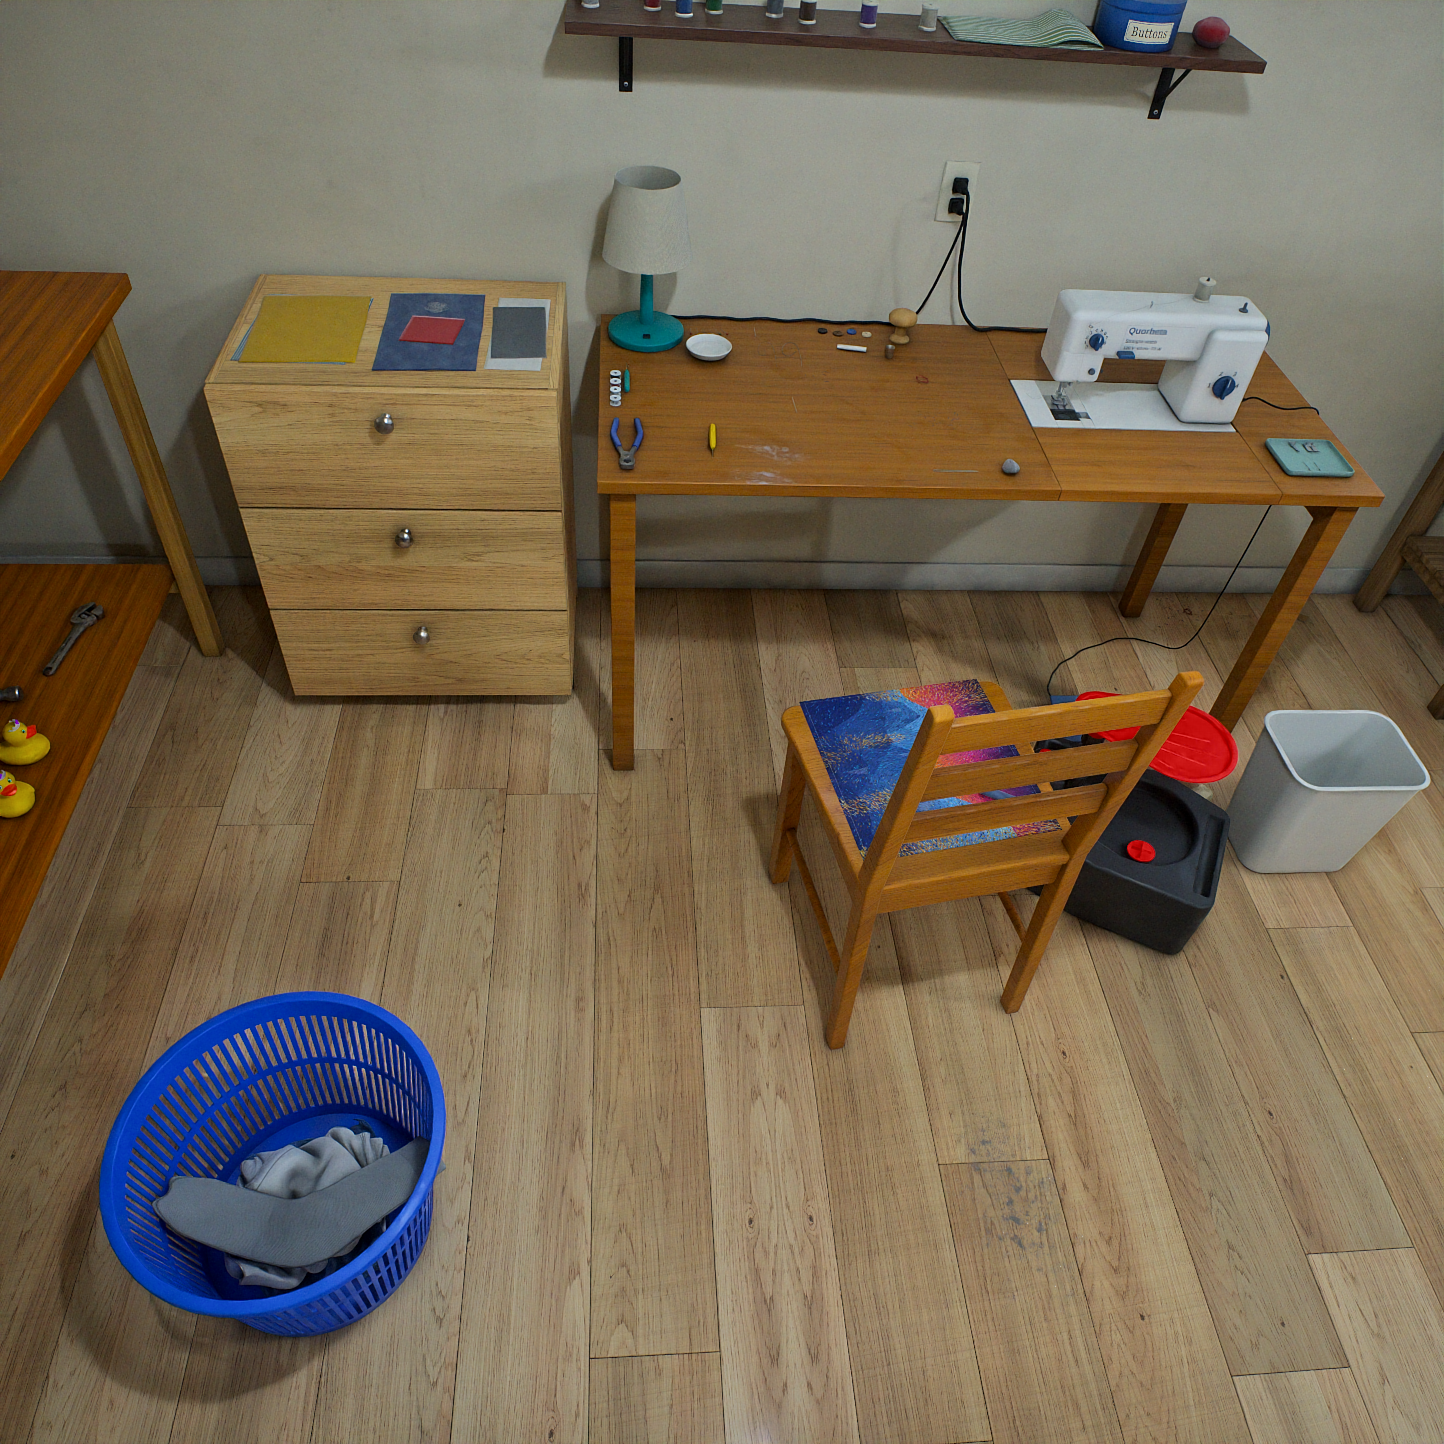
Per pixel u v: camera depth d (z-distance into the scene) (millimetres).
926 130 2073
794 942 2111
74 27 1856
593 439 2506
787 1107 1880
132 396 2078
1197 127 2098
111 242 2119
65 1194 1703
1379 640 2861
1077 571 2869
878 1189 1793
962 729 1356
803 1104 1886
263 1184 1594
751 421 1988
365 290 2141
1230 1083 1961
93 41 1873
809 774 1810
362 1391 1546
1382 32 1995
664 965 2057
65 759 1999
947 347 2234
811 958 2088
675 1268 1689
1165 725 1450
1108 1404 1594
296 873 2146
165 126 1978
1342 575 2939
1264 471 1984
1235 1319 1685
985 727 1364
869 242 2221
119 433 2414
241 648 2571
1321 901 2257
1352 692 2712
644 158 2076
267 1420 1514
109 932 2029
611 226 2001
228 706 2441
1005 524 2757
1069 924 2179
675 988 2025
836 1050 1960
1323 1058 2007
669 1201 1758
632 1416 1547
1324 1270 1744
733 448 1922
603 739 2444
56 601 2291
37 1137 1761
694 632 2710
